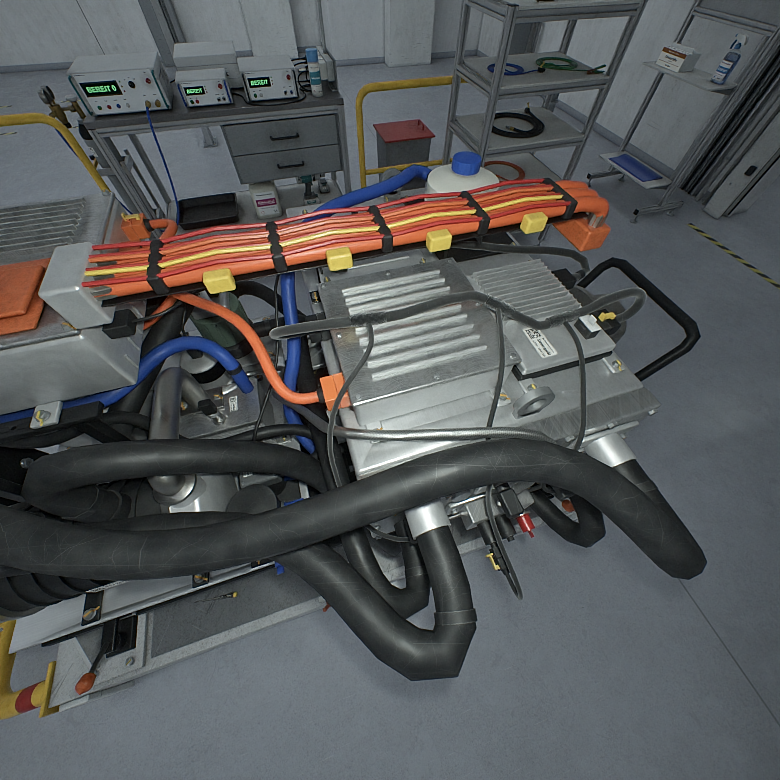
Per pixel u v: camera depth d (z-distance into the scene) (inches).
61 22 183.87
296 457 21.96
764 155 101.13
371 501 13.50
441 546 16.19
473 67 73.02
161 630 42.49
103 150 72.81
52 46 189.34
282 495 27.24
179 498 19.17
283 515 13.91
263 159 83.11
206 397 25.79
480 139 74.38
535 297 21.48
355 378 16.47
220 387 27.04
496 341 17.92
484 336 18.10
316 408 25.38
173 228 23.30
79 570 12.73
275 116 77.18
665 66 95.28
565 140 79.31
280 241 16.88
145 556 13.11
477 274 22.96
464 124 82.43
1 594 18.61
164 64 200.71
